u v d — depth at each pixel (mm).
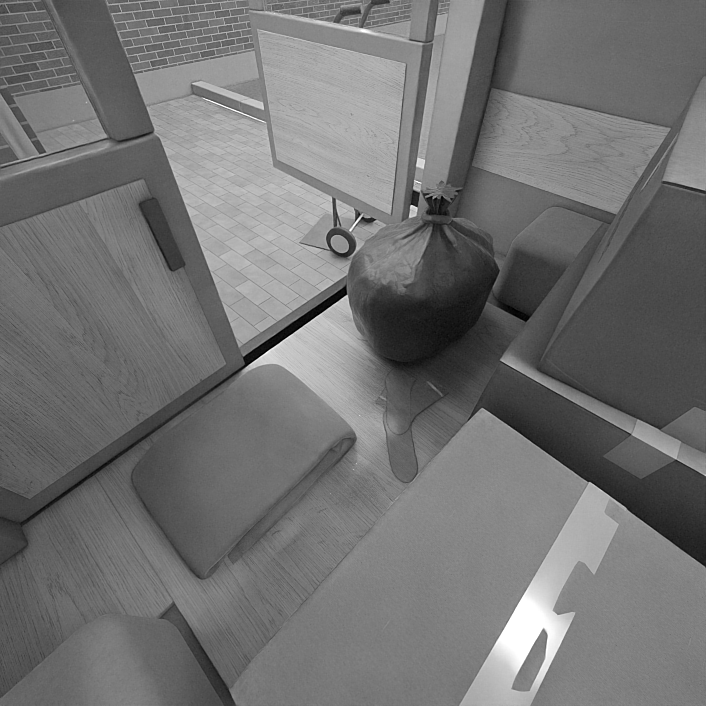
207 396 910
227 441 744
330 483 770
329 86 1249
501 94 1031
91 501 742
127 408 745
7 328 512
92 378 651
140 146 518
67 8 402
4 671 572
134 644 435
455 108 1015
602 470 495
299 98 1381
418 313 777
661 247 320
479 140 1145
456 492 464
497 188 1200
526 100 998
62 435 667
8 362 535
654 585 398
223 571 663
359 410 887
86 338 604
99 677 394
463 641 366
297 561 674
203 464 710
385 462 801
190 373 826
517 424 555
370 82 1128
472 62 925
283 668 352
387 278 783
